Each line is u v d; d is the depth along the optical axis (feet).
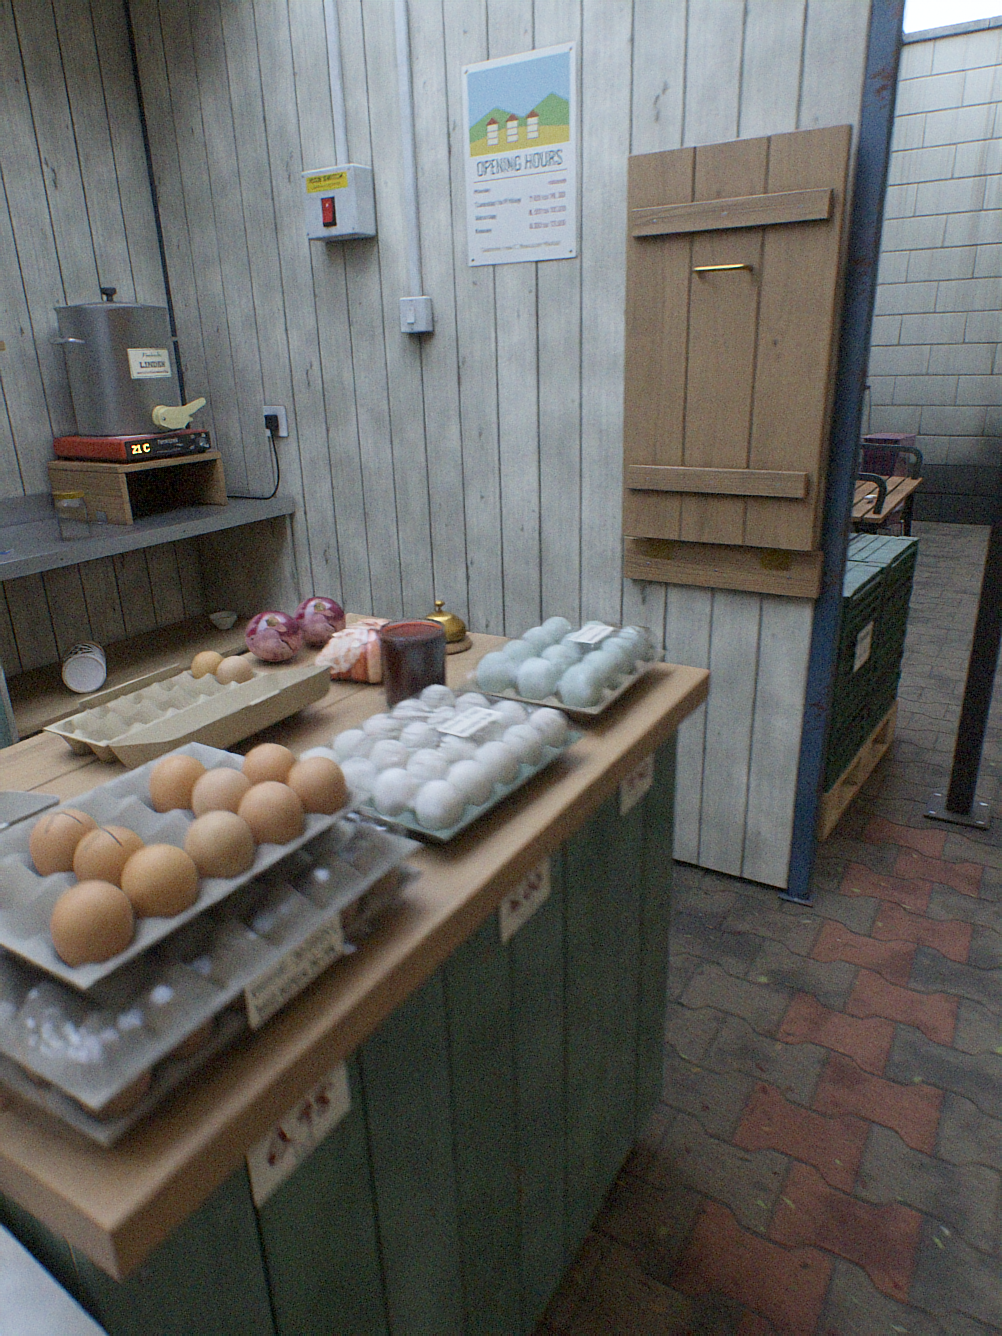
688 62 5.638
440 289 7.052
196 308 8.462
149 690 3.635
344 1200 2.340
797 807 6.818
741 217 5.464
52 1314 1.616
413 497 7.817
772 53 5.383
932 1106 5.147
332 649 3.905
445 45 6.427
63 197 7.595
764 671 6.625
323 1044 1.933
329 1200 2.281
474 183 6.621
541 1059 3.346
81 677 7.339
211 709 3.479
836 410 5.811
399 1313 2.696
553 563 7.285
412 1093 2.558
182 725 3.360
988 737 9.790
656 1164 4.843
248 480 8.804
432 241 6.959
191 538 9.298
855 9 5.109
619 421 6.612
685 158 5.578
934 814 8.192
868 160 5.297
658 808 4.052
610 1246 4.413
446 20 6.360
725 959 6.424
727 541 6.213
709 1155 4.886
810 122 5.395
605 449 6.739
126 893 1.775
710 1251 4.370
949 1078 5.334
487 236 6.697
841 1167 4.790
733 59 5.504
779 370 5.682
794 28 5.286
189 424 9.011
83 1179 1.597
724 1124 5.073
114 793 2.318
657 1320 4.069
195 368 8.712
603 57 5.892
